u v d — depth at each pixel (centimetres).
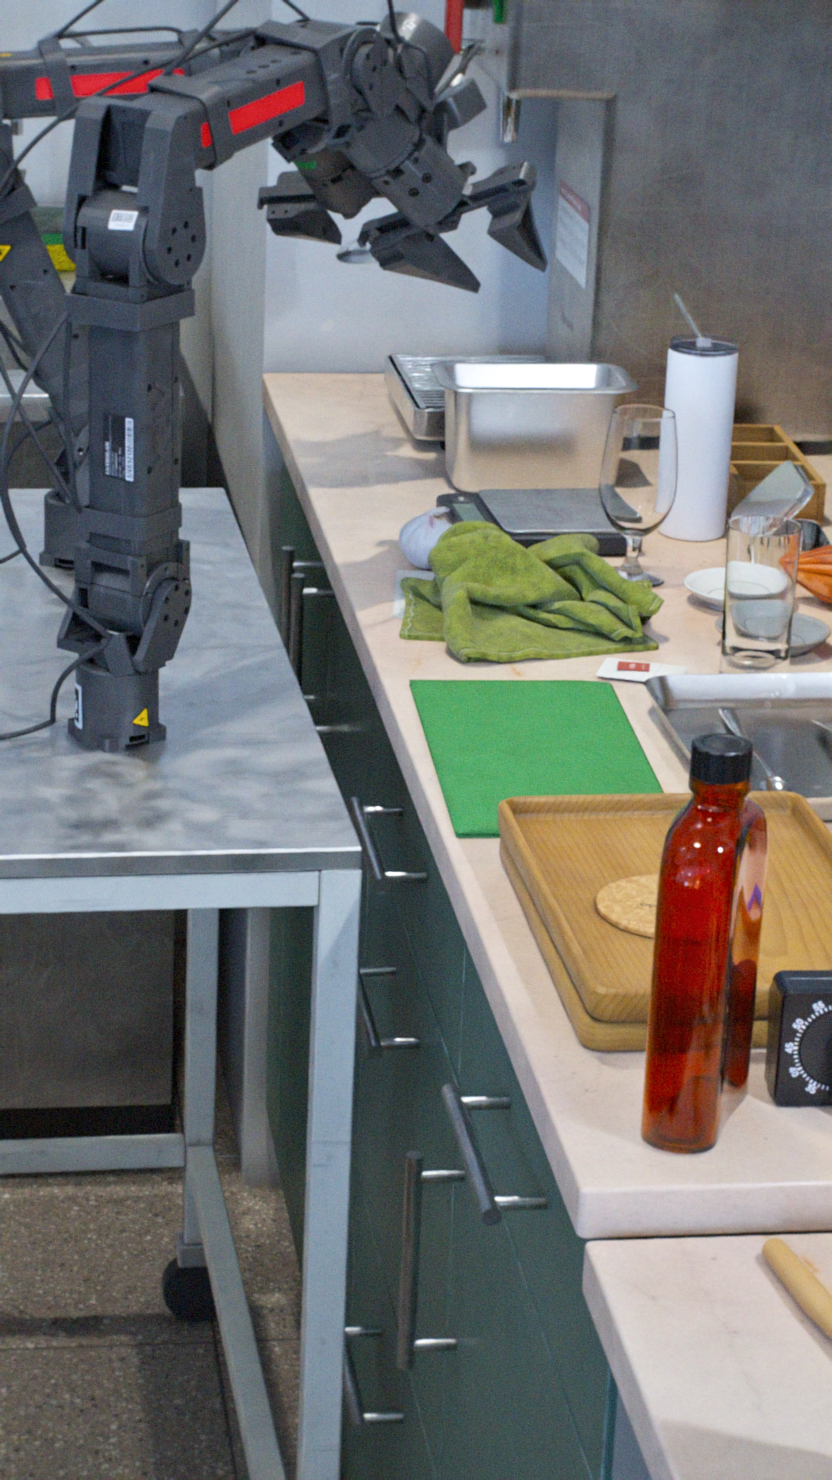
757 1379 150.5
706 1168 165.9
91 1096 350.6
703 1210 164.6
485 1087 205.8
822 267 295.2
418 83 245.1
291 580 281.6
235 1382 280.5
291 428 304.2
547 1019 182.2
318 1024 222.3
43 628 260.0
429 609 251.4
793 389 298.9
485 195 249.3
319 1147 225.6
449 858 205.2
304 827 221.4
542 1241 186.3
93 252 224.6
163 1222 348.2
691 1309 156.3
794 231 293.7
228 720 241.2
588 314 296.3
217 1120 371.5
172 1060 386.1
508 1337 198.1
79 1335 325.5
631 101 287.5
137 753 233.8
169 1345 324.3
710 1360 151.9
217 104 225.6
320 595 282.1
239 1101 361.5
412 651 243.1
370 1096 262.9
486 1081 205.4
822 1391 149.7
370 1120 263.1
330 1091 224.2
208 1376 319.1
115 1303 331.7
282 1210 351.8
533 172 246.6
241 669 252.3
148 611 232.0
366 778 263.3
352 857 218.3
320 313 324.0
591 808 204.6
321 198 275.9
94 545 232.7
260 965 347.9
